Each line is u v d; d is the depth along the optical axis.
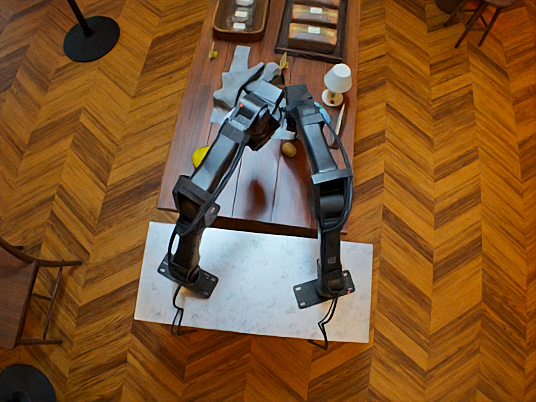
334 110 1.324
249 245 1.203
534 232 2.021
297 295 1.157
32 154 2.006
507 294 1.912
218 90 1.258
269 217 1.205
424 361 1.799
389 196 2.035
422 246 1.966
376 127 2.149
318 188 0.859
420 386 1.763
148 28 2.284
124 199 1.959
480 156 2.137
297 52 1.351
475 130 2.186
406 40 2.352
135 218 1.934
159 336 1.776
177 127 1.278
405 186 2.056
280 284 1.173
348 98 1.342
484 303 1.893
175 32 2.280
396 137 2.138
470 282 1.922
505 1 1.946
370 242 1.959
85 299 1.803
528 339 1.846
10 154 2.000
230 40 1.392
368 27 2.364
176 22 2.305
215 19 1.364
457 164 2.113
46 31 2.261
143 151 2.040
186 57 2.227
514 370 1.796
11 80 2.143
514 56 2.386
